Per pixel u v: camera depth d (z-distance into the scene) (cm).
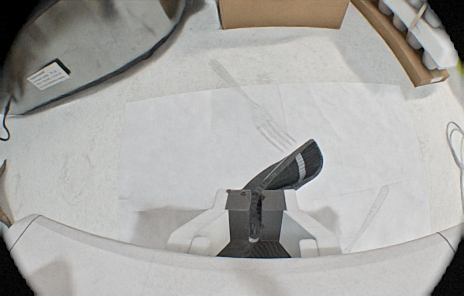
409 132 24.6
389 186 22.7
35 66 18.3
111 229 23.6
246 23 30.5
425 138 24.1
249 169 24.8
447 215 20.1
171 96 28.3
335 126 25.6
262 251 21.6
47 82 22.0
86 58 21.7
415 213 21.2
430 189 21.8
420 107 25.7
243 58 29.5
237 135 26.0
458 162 21.9
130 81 29.9
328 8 26.4
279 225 8.5
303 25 30.7
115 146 26.8
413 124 24.9
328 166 24.2
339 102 26.5
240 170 24.8
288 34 30.6
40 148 28.1
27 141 29.0
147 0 20.2
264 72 28.5
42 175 26.5
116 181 25.4
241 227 8.8
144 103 28.3
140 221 23.7
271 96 27.3
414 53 25.8
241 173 24.7
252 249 21.7
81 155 26.9
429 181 22.2
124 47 23.6
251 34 30.9
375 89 26.9
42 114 30.3
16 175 27.0
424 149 23.6
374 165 23.7
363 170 23.7
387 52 29.1
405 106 25.8
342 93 26.9
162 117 27.5
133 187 25.0
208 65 29.5
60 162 26.9
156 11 22.6
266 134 25.8
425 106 25.7
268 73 28.4
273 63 28.9
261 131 26.0
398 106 25.9
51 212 24.6
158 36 26.2
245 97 27.5
